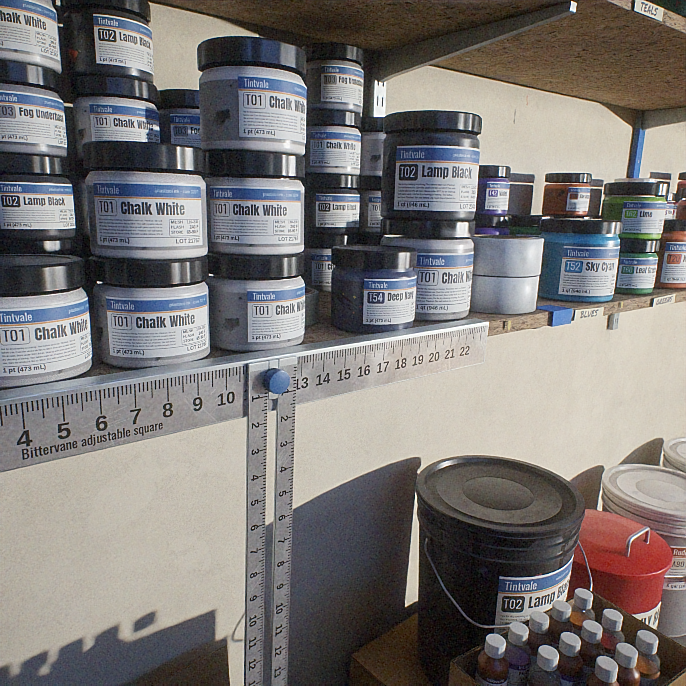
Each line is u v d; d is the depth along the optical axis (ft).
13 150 2.027
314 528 3.779
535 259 2.517
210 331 1.832
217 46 1.608
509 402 4.845
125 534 2.988
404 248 2.198
